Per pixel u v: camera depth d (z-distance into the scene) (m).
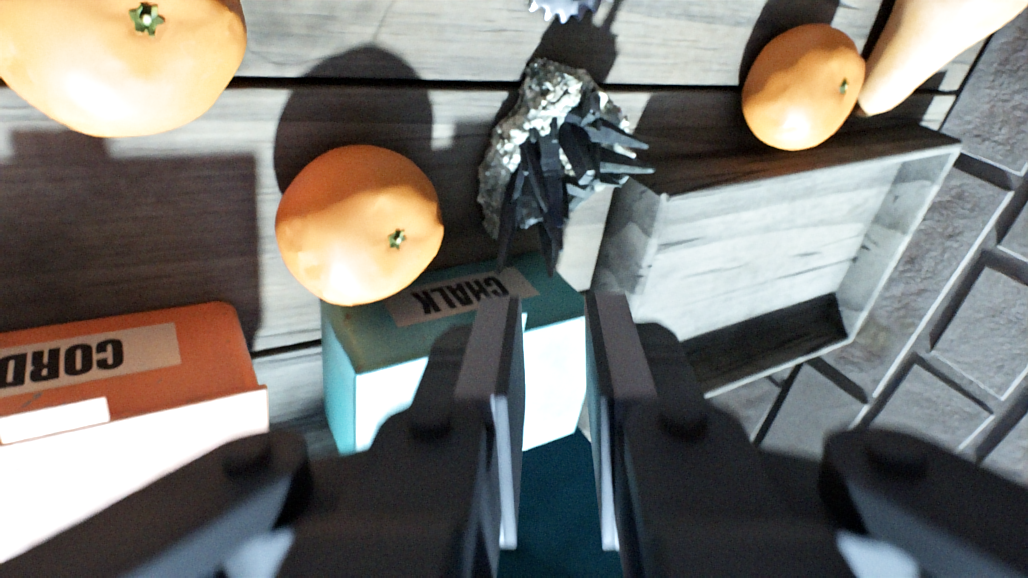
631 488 0.061
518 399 0.095
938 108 0.491
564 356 0.318
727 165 0.368
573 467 0.637
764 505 0.053
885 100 0.399
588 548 0.596
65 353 0.235
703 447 0.061
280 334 0.306
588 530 0.604
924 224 0.578
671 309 0.450
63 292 0.245
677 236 0.405
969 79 0.533
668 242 0.404
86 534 0.055
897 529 0.052
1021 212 0.513
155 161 0.234
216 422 0.233
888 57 0.385
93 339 0.243
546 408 0.336
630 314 0.095
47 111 0.176
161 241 0.252
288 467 0.062
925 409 0.600
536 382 0.318
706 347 0.507
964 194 0.547
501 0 0.265
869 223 0.524
